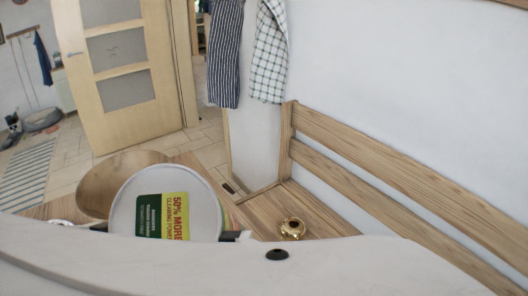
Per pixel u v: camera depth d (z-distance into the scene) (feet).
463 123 1.400
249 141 4.552
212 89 4.084
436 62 1.451
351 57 2.137
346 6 1.950
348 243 0.191
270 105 3.593
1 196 4.866
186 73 7.392
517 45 0.867
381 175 2.096
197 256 0.179
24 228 0.192
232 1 3.295
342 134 2.386
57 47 8.987
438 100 1.538
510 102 1.028
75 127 8.858
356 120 2.348
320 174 2.882
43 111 9.487
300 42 2.638
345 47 2.152
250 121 4.273
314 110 2.693
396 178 1.952
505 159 1.142
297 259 0.168
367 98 2.145
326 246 0.190
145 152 1.997
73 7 4.522
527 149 0.973
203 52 22.608
